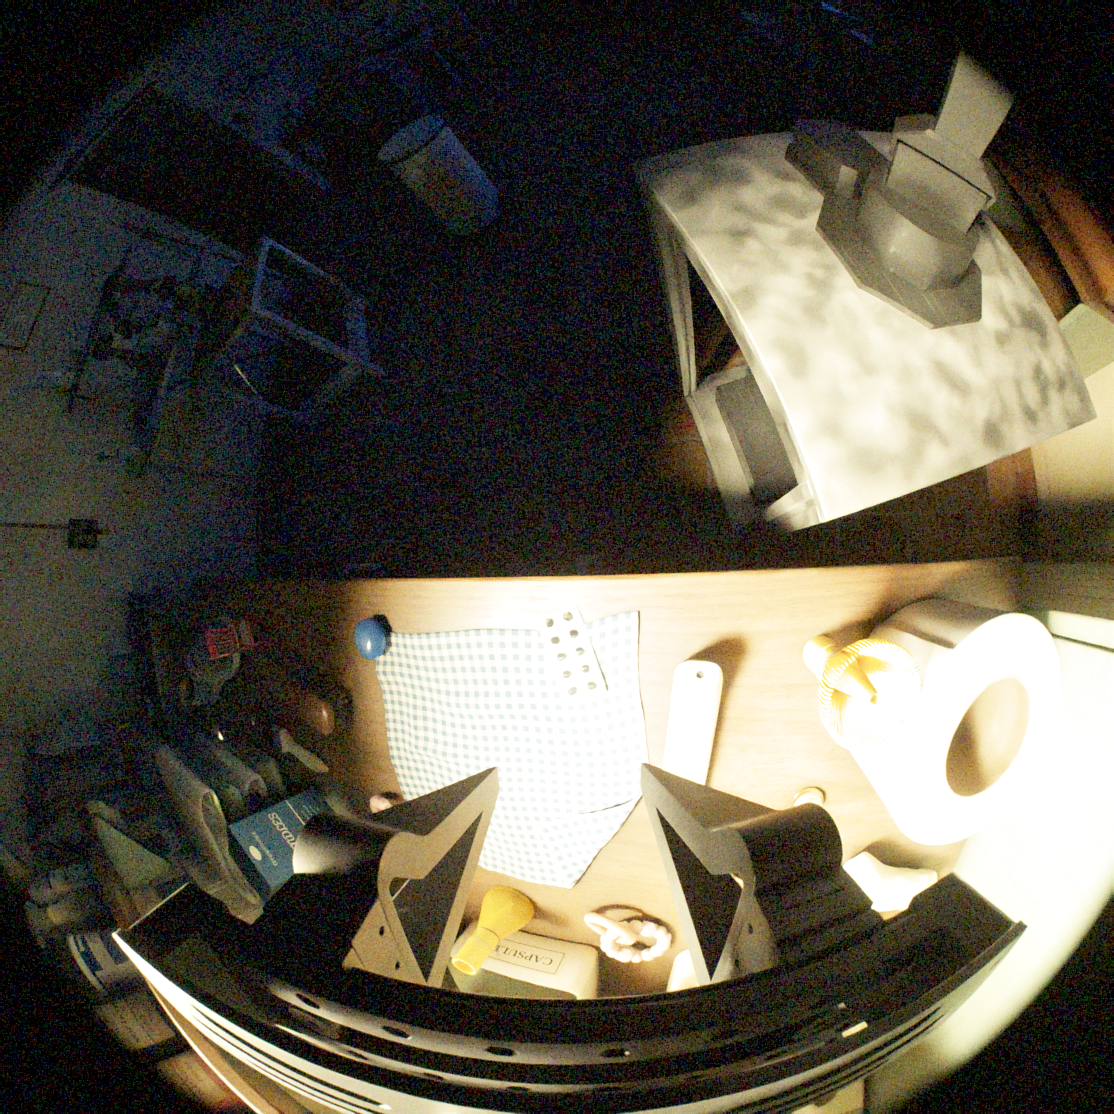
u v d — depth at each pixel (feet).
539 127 4.390
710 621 0.928
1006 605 0.600
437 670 1.211
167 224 2.813
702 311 3.635
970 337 0.656
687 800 0.276
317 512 5.677
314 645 1.453
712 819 0.234
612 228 3.977
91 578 2.925
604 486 4.039
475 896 1.183
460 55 4.579
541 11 4.571
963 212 0.366
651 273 3.827
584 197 4.106
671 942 0.910
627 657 0.997
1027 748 0.328
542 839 1.080
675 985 0.740
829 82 1.856
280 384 6.161
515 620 1.115
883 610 0.764
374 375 5.040
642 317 3.876
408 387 5.017
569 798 1.050
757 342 0.945
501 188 4.595
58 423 2.159
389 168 3.208
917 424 0.774
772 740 0.858
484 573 4.530
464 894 0.265
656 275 3.803
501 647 1.122
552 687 1.071
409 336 5.062
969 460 0.705
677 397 3.762
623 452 3.972
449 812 0.272
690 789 0.299
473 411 4.617
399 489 5.017
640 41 3.537
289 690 1.341
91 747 1.873
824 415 0.884
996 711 0.463
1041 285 0.917
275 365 5.978
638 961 0.879
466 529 4.624
